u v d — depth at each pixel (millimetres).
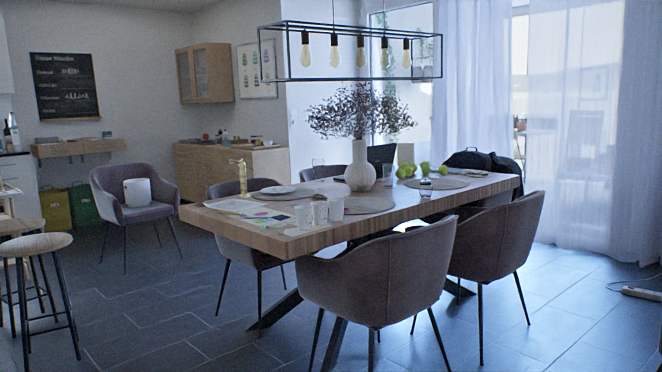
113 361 2461
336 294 1933
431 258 1883
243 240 2067
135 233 4864
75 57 5196
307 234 1918
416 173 3248
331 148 5307
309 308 2984
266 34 4910
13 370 2415
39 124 5054
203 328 2778
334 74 5213
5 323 2946
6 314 3074
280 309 2760
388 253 1755
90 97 5340
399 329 2674
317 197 2593
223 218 2231
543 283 3220
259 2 4915
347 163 5498
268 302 3096
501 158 3390
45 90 5043
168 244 4443
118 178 4056
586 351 2377
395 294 1825
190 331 2748
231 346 2563
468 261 2265
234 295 3228
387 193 2639
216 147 5172
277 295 3199
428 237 1827
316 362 2376
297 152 4994
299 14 4812
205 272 3681
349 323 2767
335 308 1970
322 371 2265
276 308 2753
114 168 4051
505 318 2752
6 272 2713
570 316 2744
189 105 6142
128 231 4951
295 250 1869
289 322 2809
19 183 4485
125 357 2495
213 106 5976
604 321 2671
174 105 6009
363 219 2112
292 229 1996
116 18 5442
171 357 2477
